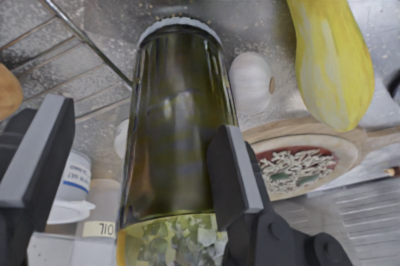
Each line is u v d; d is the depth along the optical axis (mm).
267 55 217
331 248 67
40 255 383
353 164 437
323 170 439
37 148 58
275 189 489
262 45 207
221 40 199
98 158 349
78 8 166
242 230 71
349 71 164
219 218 84
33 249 377
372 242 529
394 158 463
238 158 81
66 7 164
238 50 209
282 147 343
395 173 489
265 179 428
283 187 486
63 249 421
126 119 223
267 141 320
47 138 60
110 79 223
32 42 182
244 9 178
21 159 55
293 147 346
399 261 493
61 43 183
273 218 69
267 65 189
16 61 197
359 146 374
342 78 167
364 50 163
